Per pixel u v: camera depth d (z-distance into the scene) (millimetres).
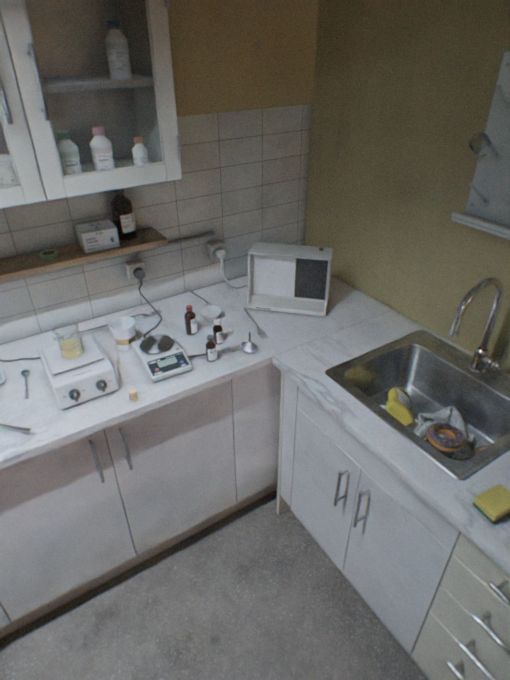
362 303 1903
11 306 1631
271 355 1599
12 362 1578
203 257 1968
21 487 1334
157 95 1258
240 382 1629
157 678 1559
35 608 1600
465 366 1532
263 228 2068
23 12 1021
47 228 1575
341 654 1615
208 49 1586
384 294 1882
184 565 1894
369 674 1563
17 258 1531
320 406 1498
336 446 1487
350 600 1770
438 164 1495
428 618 1336
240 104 1741
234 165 1846
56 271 1642
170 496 1712
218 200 1880
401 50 1484
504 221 1352
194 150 1727
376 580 1523
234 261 2066
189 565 1894
